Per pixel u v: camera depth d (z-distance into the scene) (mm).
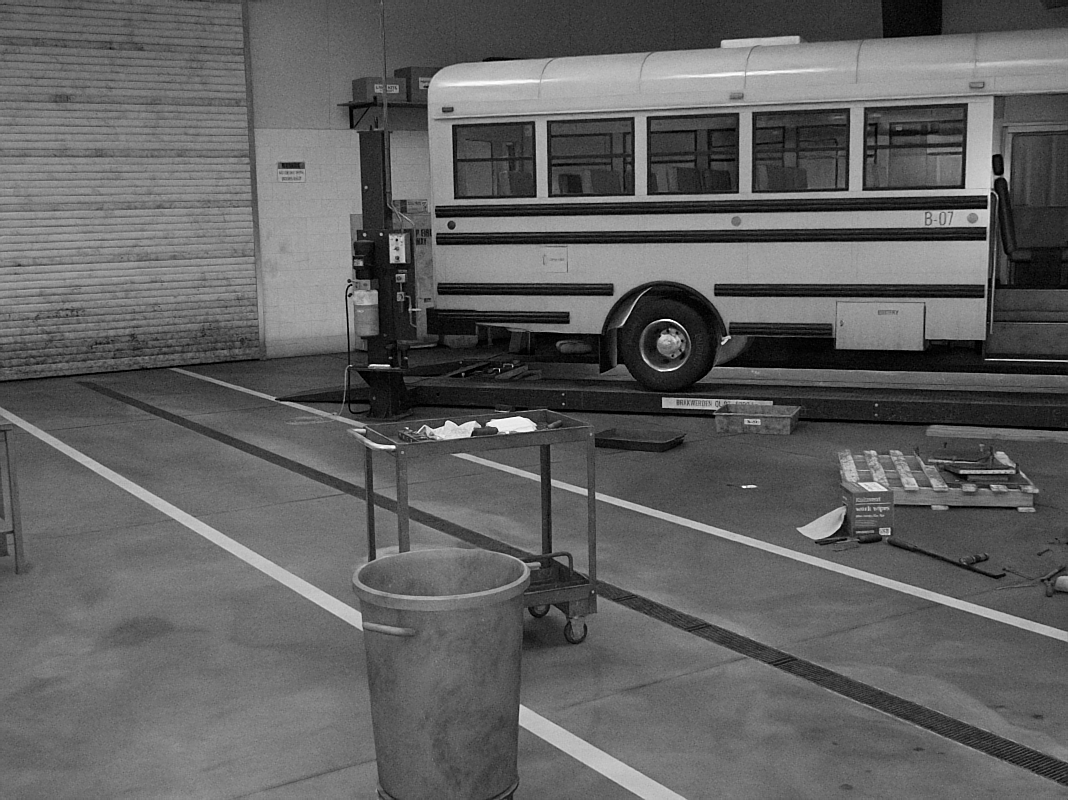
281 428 10471
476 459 9050
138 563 6577
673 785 3974
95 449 9719
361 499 7898
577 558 6507
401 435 5180
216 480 8533
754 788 3943
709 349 10515
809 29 16787
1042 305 10274
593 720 4481
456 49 16302
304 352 15503
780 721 4441
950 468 7617
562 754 4212
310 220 15345
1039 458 8706
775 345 15568
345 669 5020
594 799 3892
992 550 6501
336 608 5778
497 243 10942
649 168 10407
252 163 14773
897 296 9908
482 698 3555
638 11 17752
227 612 5754
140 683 4916
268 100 15042
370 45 15649
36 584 6244
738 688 4746
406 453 4822
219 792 3988
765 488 7978
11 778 4116
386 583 3848
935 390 11783
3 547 6764
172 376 13828
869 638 5251
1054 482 7983
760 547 6640
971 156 9585
